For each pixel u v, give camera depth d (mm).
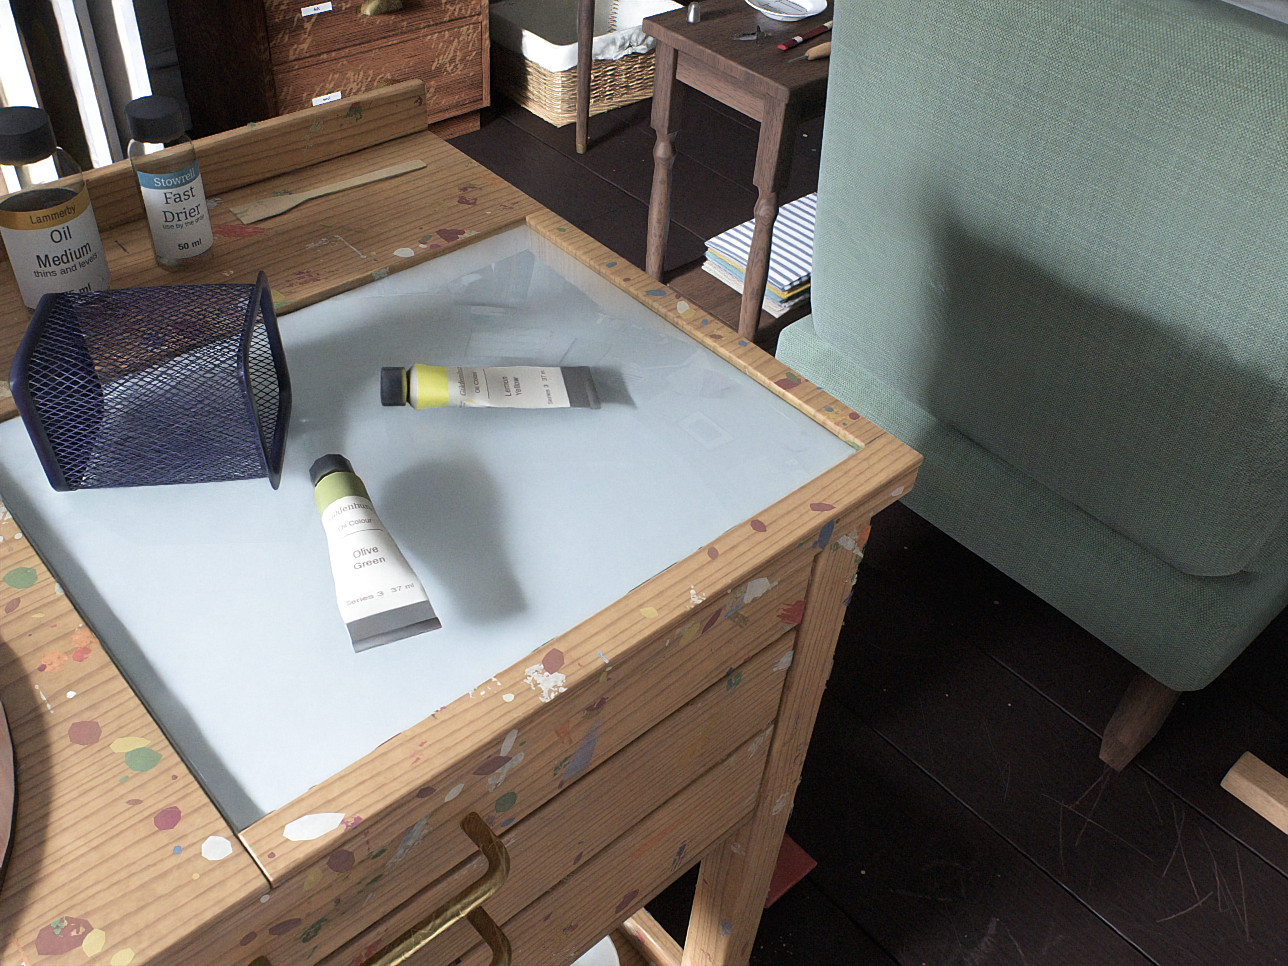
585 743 540
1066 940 1262
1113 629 1296
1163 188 980
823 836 1337
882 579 1642
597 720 536
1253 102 896
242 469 528
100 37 1864
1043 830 1361
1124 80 958
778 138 1452
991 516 1362
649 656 505
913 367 1338
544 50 2476
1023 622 1599
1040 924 1274
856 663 1528
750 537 541
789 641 643
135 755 434
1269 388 1009
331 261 687
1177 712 1502
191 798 423
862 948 1240
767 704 672
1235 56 908
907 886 1297
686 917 1254
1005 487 1334
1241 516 1130
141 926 387
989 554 1388
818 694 716
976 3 1032
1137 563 1249
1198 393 1060
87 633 475
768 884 872
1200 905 1302
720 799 706
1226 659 1253
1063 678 1531
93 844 407
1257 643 1598
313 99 2201
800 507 558
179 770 431
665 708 580
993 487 1343
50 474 517
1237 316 989
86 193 600
